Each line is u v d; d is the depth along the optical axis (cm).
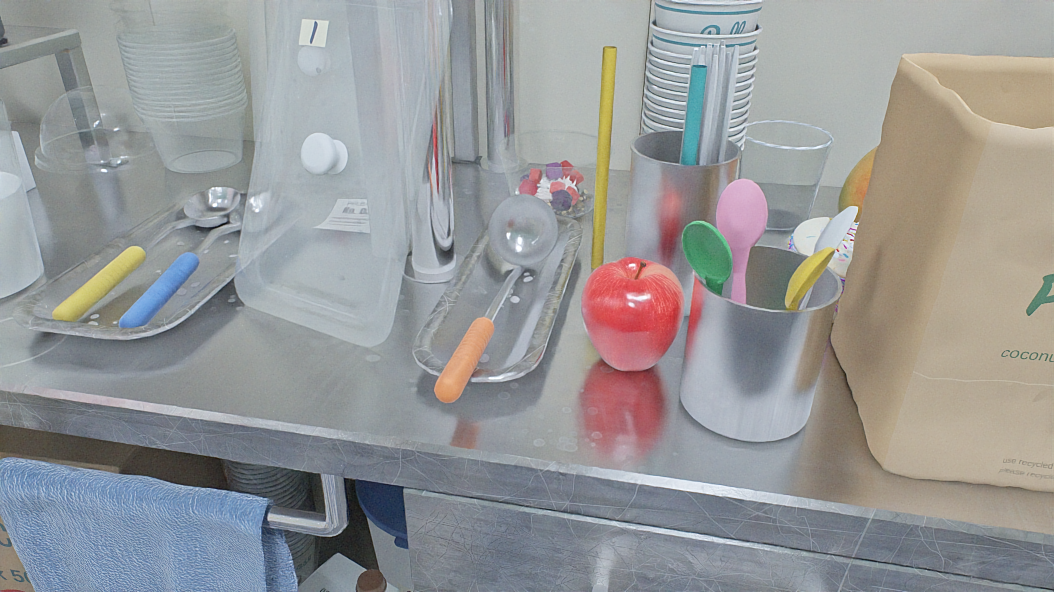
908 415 42.9
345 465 49.1
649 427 48.8
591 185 81.5
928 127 42.1
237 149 94.2
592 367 54.5
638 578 49.4
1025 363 40.3
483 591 53.1
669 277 51.6
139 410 50.5
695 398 48.3
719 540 46.5
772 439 47.1
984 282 38.1
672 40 61.2
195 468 95.3
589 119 88.3
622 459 46.1
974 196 36.5
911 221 43.5
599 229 65.6
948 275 38.6
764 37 80.3
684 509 45.2
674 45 61.3
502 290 59.5
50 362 54.4
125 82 98.1
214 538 57.2
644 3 81.0
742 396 45.7
